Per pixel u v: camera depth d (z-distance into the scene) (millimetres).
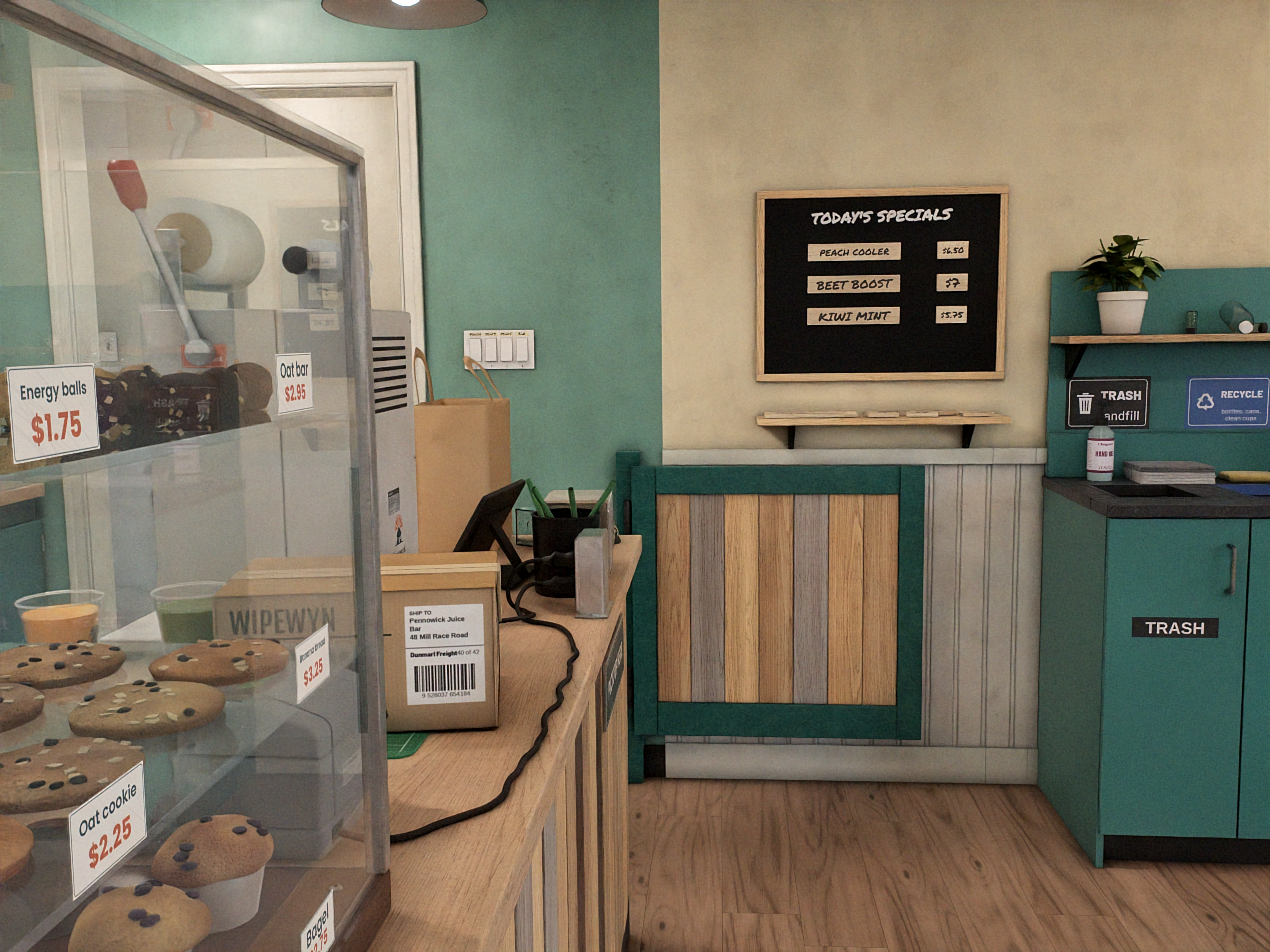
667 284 3484
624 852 2524
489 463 2330
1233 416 3399
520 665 1586
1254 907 2828
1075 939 2680
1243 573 2898
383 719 893
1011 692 3558
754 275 3464
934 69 3363
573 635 1740
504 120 3461
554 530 1971
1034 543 3500
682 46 3402
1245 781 2957
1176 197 3359
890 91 3378
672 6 3391
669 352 3507
